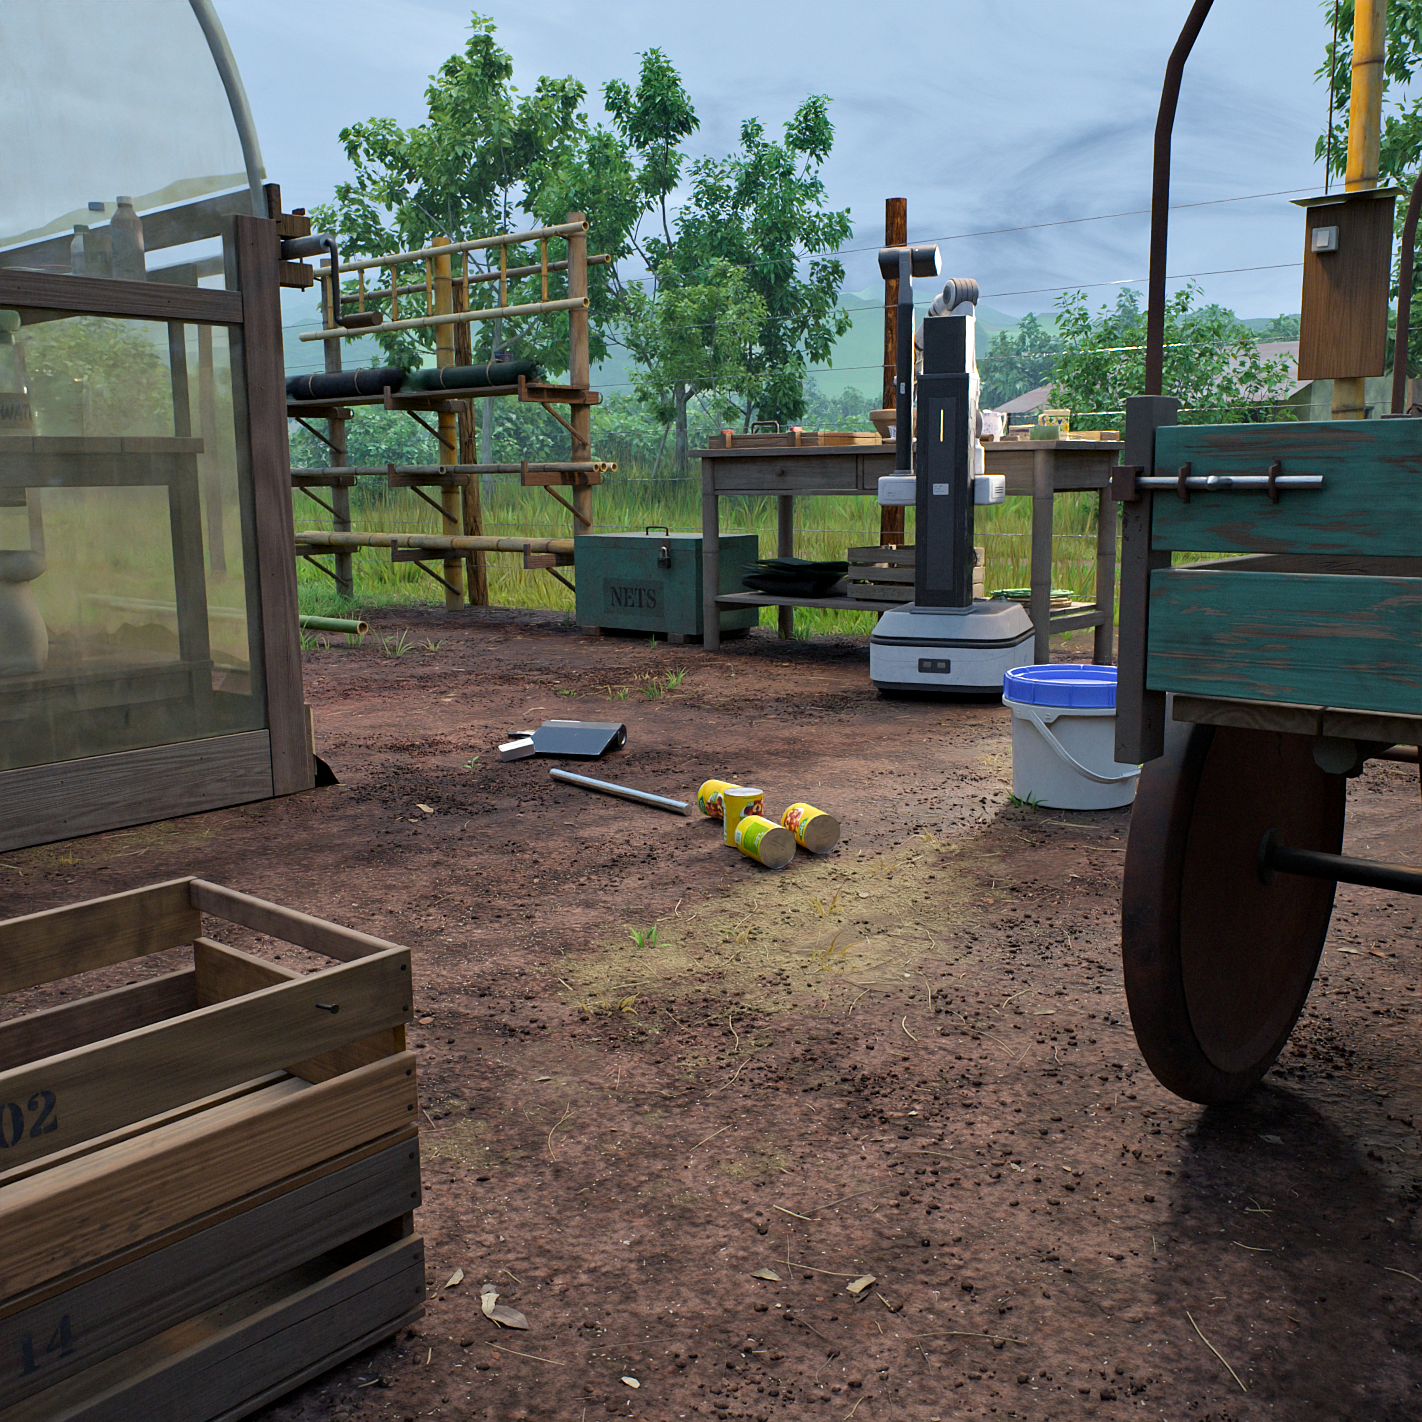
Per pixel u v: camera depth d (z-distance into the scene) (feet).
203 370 30.901
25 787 9.033
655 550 19.731
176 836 9.328
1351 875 4.922
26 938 4.027
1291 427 3.521
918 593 14.342
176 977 4.393
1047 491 15.366
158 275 10.553
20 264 12.615
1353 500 3.448
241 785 10.199
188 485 10.388
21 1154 2.993
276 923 4.084
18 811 9.014
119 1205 3.174
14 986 4.014
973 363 14.576
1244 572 3.653
